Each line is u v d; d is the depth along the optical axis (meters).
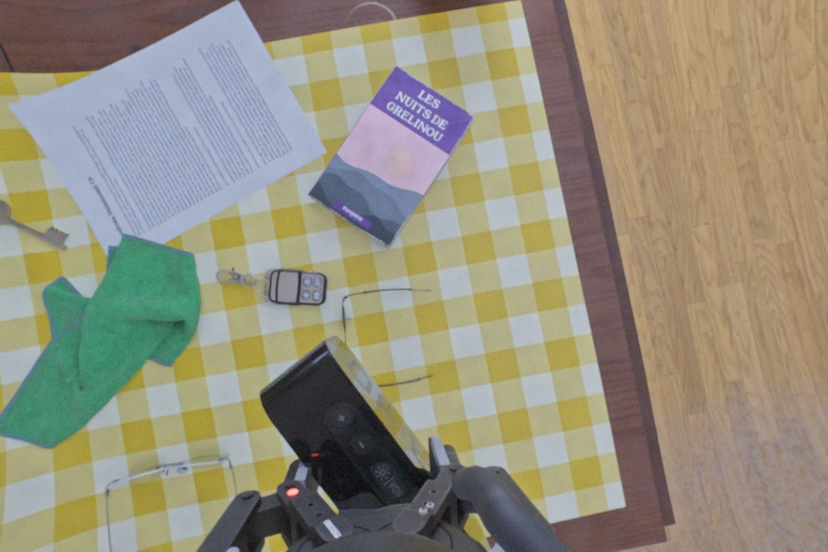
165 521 0.499
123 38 0.523
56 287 0.504
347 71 0.527
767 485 1.261
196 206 0.515
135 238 0.502
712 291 1.281
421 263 0.520
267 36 0.528
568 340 0.520
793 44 1.317
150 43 0.524
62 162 0.513
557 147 0.531
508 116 0.530
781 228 1.294
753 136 1.304
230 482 0.503
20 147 0.513
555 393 0.517
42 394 0.500
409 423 0.511
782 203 1.298
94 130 0.516
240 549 0.178
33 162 0.513
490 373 0.516
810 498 1.262
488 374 0.516
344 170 0.498
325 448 0.232
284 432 0.231
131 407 0.504
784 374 1.276
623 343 0.523
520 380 0.517
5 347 0.503
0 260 0.507
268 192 0.518
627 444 0.518
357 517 0.186
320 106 0.524
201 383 0.507
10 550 0.496
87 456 0.500
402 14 0.533
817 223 1.297
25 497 0.498
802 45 1.317
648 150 1.294
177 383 0.506
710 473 1.258
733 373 1.272
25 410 0.499
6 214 0.505
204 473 0.503
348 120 0.525
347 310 0.515
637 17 1.311
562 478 0.513
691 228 1.287
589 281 0.525
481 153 0.527
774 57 1.315
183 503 0.501
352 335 0.514
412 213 0.519
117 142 0.516
